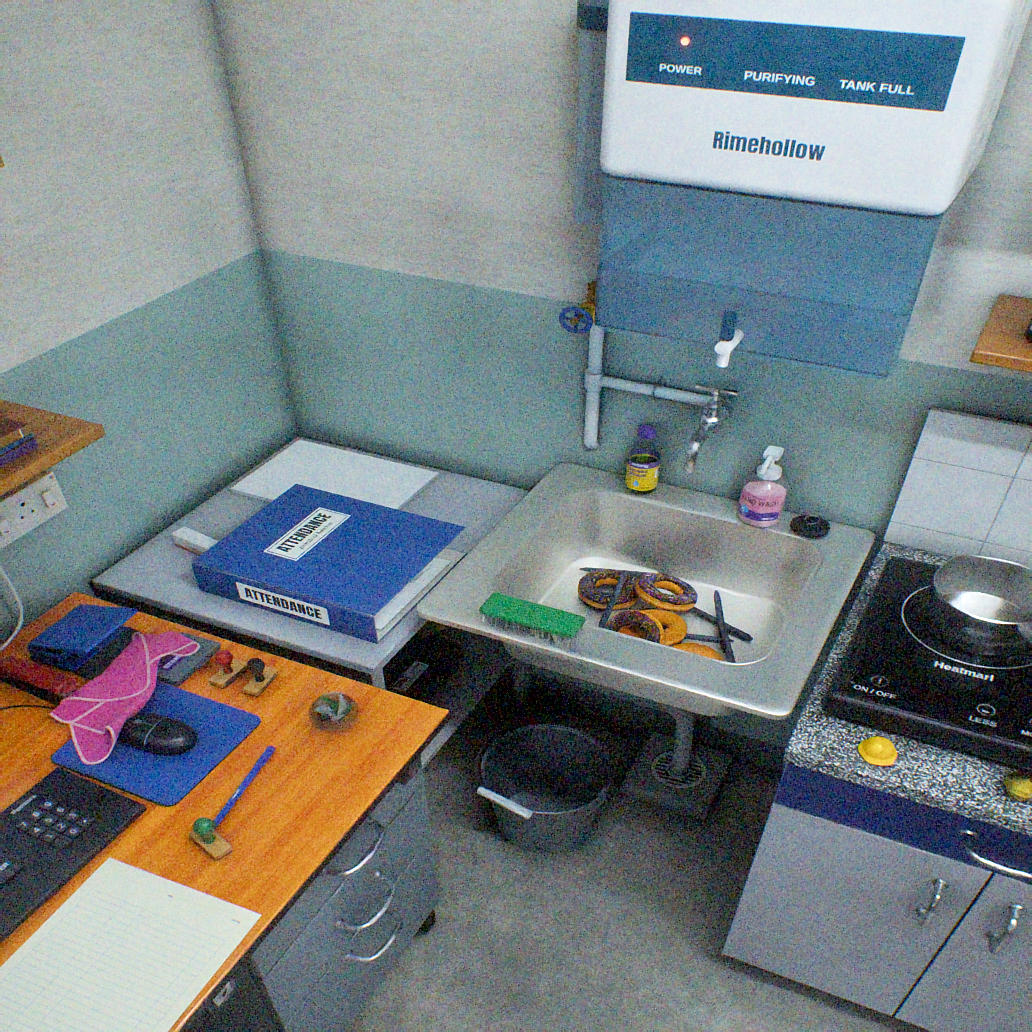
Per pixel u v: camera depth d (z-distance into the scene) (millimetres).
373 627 1583
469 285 1708
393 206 1662
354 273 1790
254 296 1870
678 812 2186
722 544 1782
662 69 1125
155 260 1631
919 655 1394
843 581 1607
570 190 1517
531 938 1956
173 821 1339
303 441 2084
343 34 1493
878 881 1497
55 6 1328
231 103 1652
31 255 1429
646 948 1939
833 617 1539
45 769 1409
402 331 1837
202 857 1294
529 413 1848
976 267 1358
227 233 1751
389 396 1962
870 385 1538
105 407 1650
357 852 1495
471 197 1593
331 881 1450
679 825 2166
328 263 1798
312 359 1977
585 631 1518
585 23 1240
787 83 1083
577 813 1973
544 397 1809
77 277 1511
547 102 1440
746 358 1592
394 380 1927
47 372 1525
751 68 1087
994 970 1534
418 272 1733
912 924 1538
